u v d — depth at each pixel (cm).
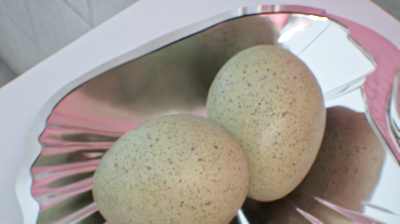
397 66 42.6
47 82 47.5
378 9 50.6
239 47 45.5
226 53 45.4
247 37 45.4
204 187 34.3
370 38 43.6
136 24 50.1
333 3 50.9
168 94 44.7
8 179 43.5
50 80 47.6
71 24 116.0
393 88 41.7
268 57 39.2
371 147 40.3
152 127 35.8
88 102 42.7
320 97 39.5
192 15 50.4
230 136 36.2
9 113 46.2
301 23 45.1
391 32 49.4
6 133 45.3
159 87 44.4
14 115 46.1
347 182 40.4
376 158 40.0
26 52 143.0
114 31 49.8
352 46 43.8
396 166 39.1
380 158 39.8
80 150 41.2
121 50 48.8
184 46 44.3
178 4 51.0
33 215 37.5
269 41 45.5
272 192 38.6
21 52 145.6
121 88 43.5
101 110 43.1
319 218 39.6
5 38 149.3
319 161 41.8
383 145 39.9
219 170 34.6
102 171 36.8
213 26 44.6
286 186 38.6
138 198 34.8
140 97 44.1
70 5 112.0
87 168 41.0
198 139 34.9
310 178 41.5
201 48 44.7
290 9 45.0
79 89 42.3
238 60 39.7
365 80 41.8
